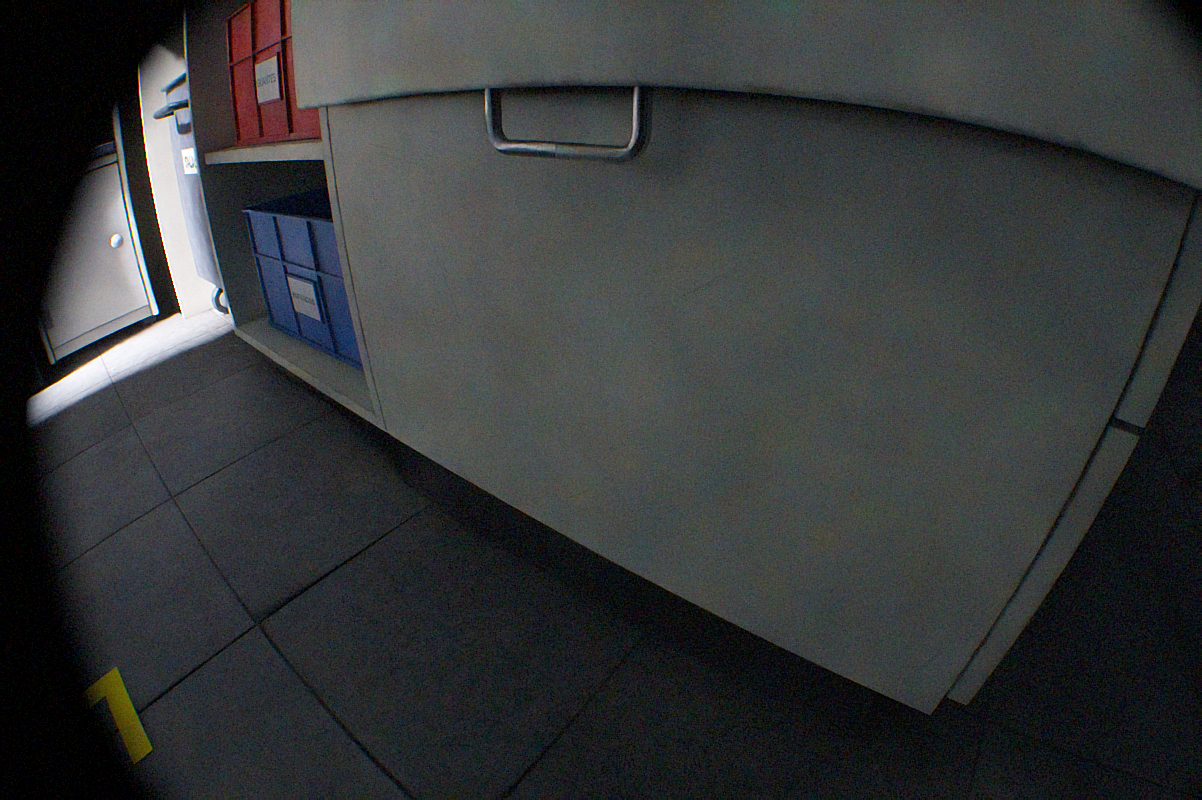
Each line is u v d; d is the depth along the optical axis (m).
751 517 0.345
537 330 0.372
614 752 0.379
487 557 0.535
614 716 0.404
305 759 0.334
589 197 0.299
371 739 0.360
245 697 0.364
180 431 0.665
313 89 0.325
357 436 0.691
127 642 0.371
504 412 0.437
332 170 0.425
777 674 0.406
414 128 0.347
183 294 1.004
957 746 0.387
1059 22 0.125
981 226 0.204
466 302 0.400
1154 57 0.113
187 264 0.989
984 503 0.257
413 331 0.459
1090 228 0.180
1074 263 0.190
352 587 0.482
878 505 0.292
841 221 0.235
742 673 0.429
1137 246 0.173
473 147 0.327
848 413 0.277
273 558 0.497
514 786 0.350
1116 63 0.121
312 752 0.340
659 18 0.190
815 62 0.171
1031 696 0.423
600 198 0.296
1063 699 0.418
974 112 0.153
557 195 0.310
